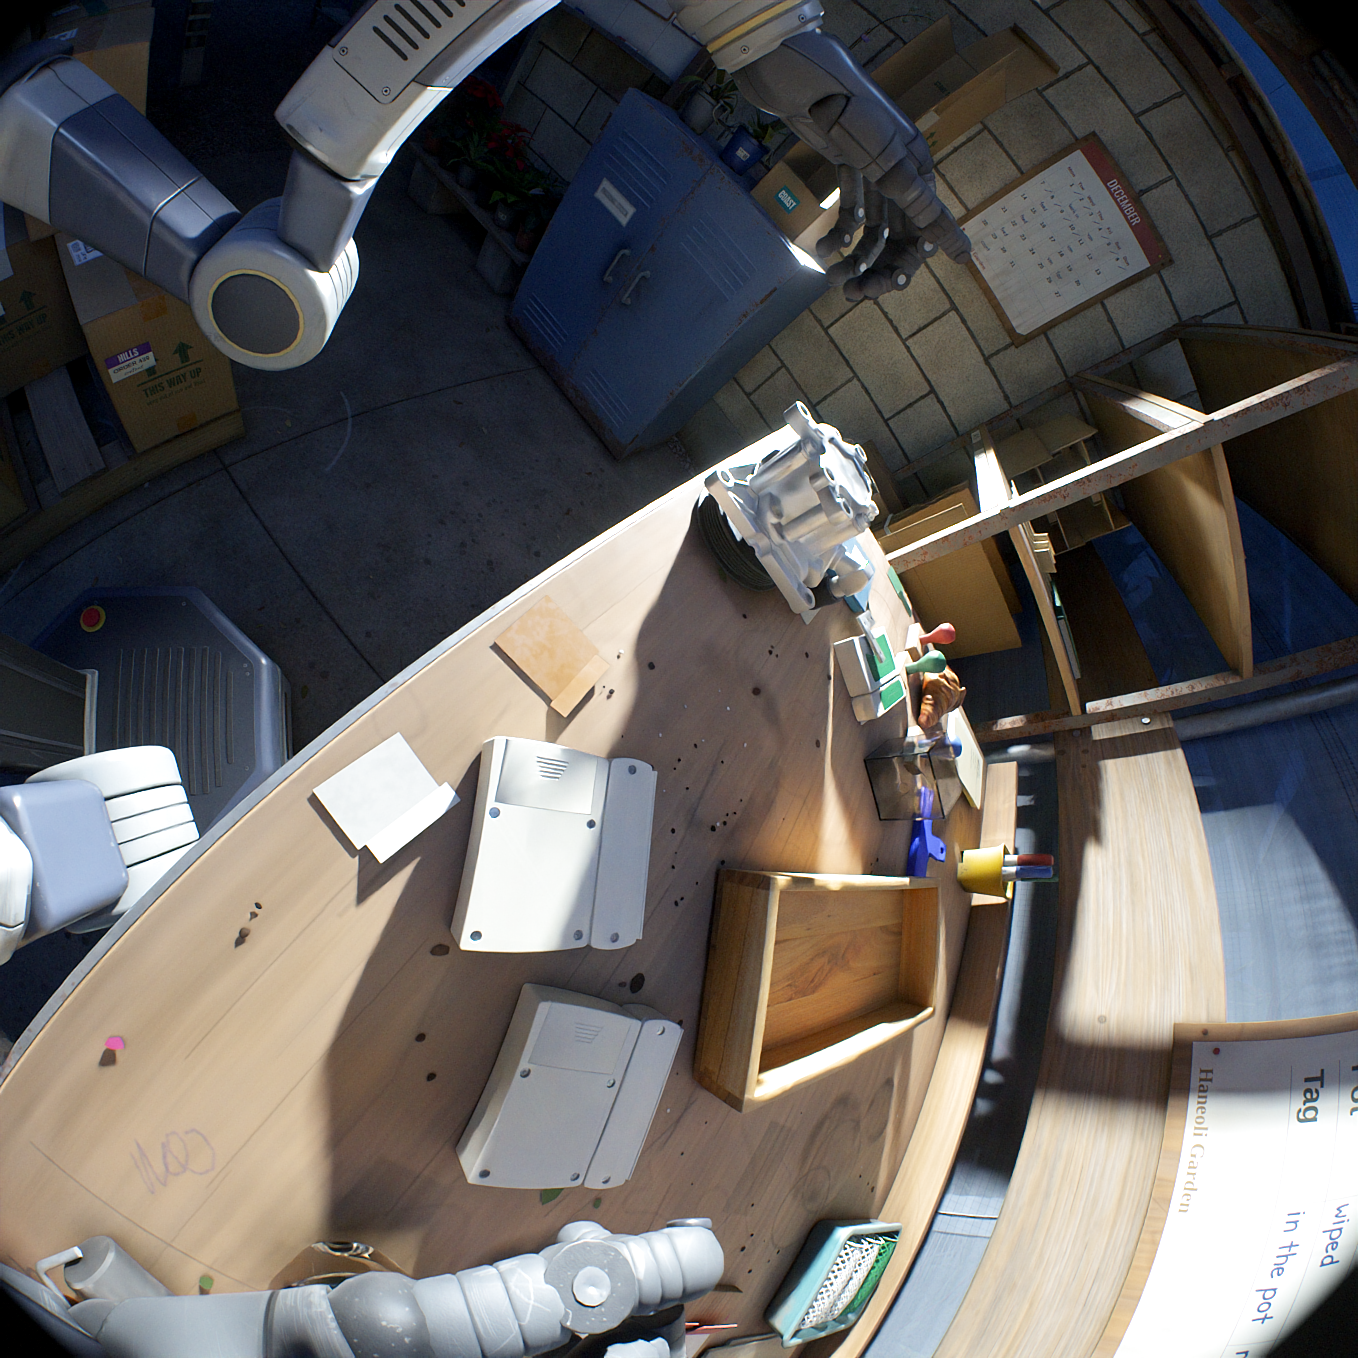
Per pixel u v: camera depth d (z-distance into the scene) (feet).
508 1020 0.595
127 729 1.410
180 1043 0.303
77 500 1.579
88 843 0.336
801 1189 0.822
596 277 3.660
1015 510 1.807
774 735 1.188
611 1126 0.554
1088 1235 0.517
